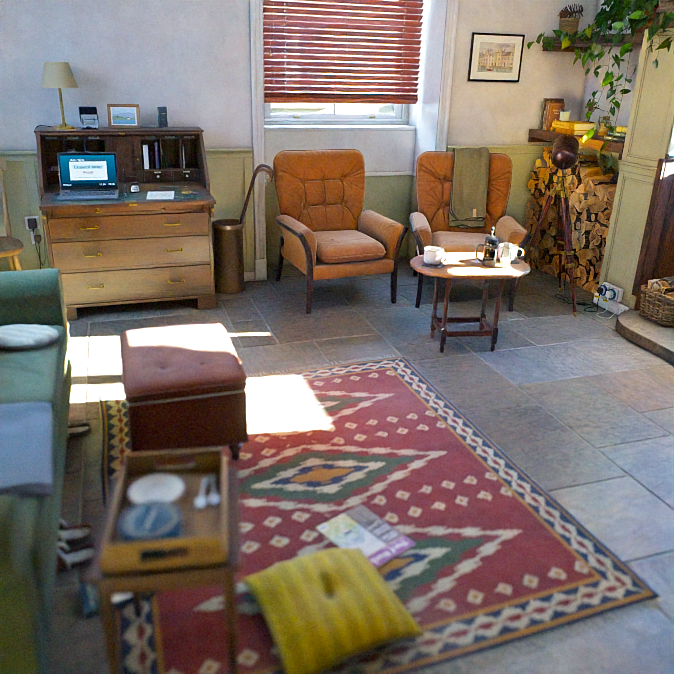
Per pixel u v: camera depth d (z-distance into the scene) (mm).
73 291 4023
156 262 4117
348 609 1817
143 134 4041
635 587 2079
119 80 4164
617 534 2325
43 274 2905
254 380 3363
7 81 3977
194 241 4144
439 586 2061
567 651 1850
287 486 2527
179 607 1954
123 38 4086
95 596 1958
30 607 1475
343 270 4277
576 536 2300
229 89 4388
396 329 4082
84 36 4017
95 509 2377
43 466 1869
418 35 4925
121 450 2729
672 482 2630
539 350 3835
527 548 2235
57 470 2168
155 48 4162
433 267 3601
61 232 3879
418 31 4929
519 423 3037
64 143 4058
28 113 4073
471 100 4951
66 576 2067
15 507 1424
